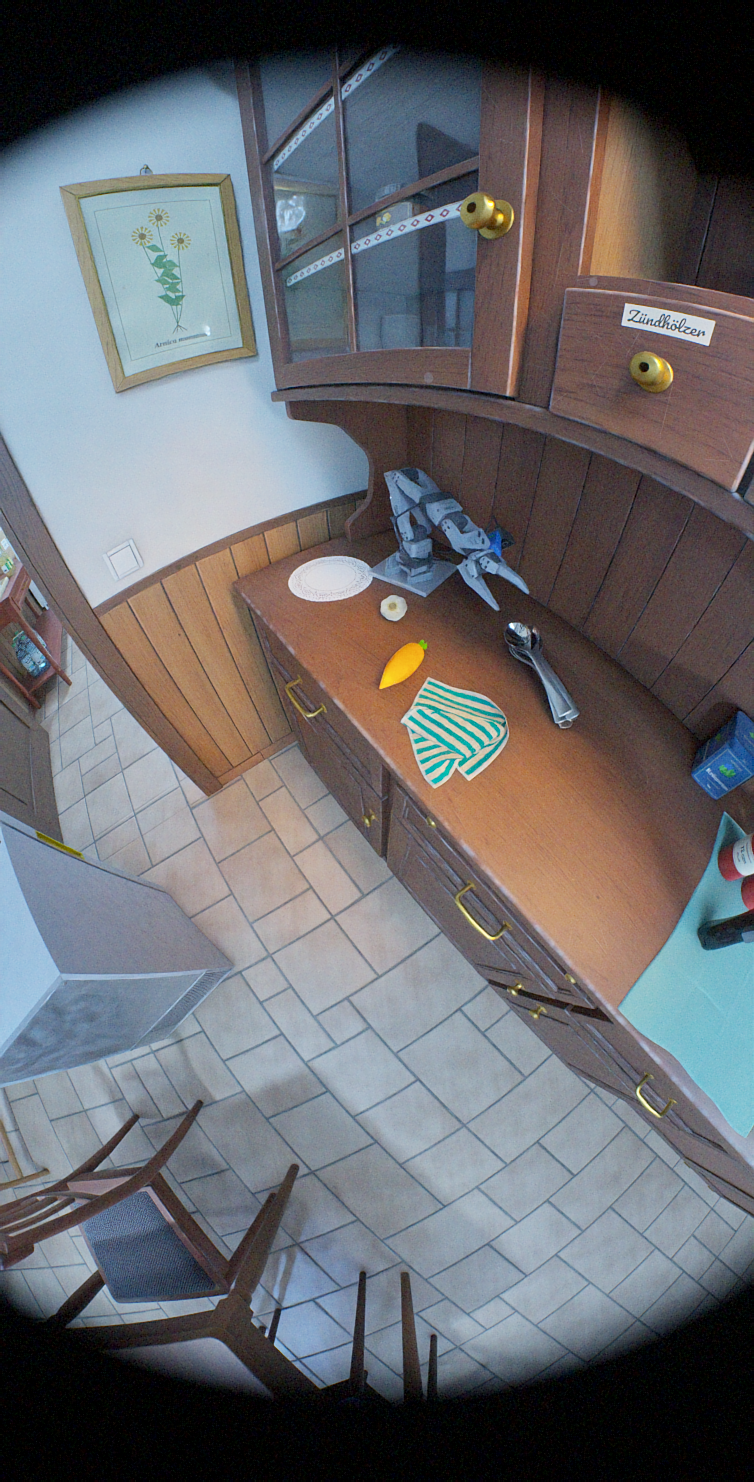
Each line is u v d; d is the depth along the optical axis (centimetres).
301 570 77.9
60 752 159.8
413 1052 84.5
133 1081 70.0
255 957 106.4
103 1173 27.5
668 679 49.4
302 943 109.8
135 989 54.4
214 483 65.0
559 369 15.4
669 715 51.0
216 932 111.3
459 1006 93.5
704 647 39.9
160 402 43.3
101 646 72.5
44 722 173.6
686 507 31.1
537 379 18.4
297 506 82.8
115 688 83.0
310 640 63.9
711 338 6.0
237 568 85.6
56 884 53.9
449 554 80.1
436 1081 76.9
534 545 61.2
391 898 118.6
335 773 98.5
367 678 58.1
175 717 105.9
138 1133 55.7
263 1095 74.0
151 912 88.7
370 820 82.6
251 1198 45.0
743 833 36.1
